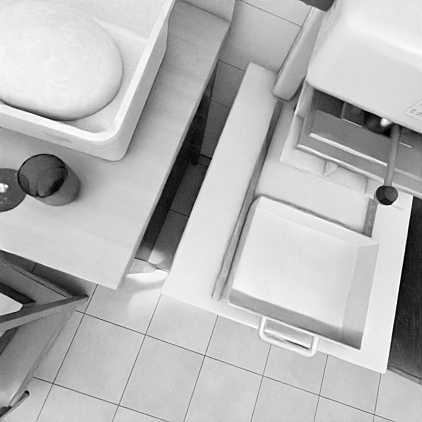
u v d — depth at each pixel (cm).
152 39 45.1
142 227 52.9
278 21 66.1
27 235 49.5
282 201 69.1
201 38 64.6
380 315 66.3
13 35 46.4
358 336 57.6
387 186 41.3
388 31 29.1
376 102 36.7
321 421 130.3
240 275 62.8
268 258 64.7
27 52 46.0
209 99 91.4
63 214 51.2
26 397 113.5
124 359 123.9
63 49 47.5
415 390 140.1
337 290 65.5
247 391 128.4
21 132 51.8
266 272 63.9
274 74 77.5
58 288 114.4
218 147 69.9
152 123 57.9
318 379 134.3
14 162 52.0
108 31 60.9
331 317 63.8
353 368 138.0
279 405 129.1
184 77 61.5
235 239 63.5
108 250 50.9
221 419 124.3
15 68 46.1
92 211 52.1
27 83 46.7
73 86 48.6
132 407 120.2
